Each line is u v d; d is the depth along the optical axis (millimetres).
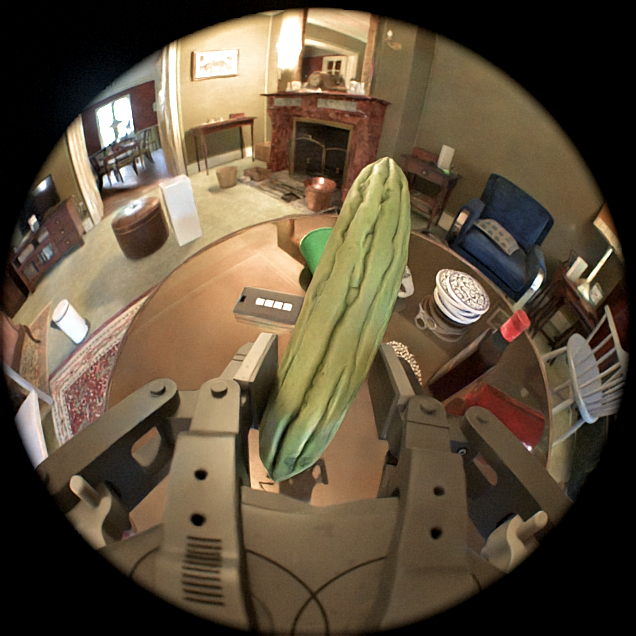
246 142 2747
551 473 636
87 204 1536
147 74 1975
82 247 1545
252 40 1173
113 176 3393
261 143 2693
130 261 1389
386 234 82
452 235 1253
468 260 1270
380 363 87
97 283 1242
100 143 2906
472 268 488
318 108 1437
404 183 97
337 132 2036
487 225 1136
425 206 1698
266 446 81
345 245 83
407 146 1582
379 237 81
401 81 953
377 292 81
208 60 1174
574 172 547
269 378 89
